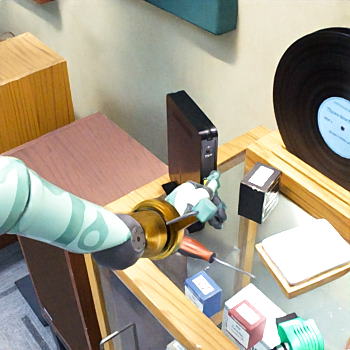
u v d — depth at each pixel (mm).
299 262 760
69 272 1069
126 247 493
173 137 839
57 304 1341
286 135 902
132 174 1164
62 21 1664
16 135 1341
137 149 1233
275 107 893
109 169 1179
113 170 1176
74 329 1302
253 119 1099
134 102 1492
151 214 546
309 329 657
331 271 727
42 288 1422
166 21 1202
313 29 864
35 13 1824
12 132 1328
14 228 395
